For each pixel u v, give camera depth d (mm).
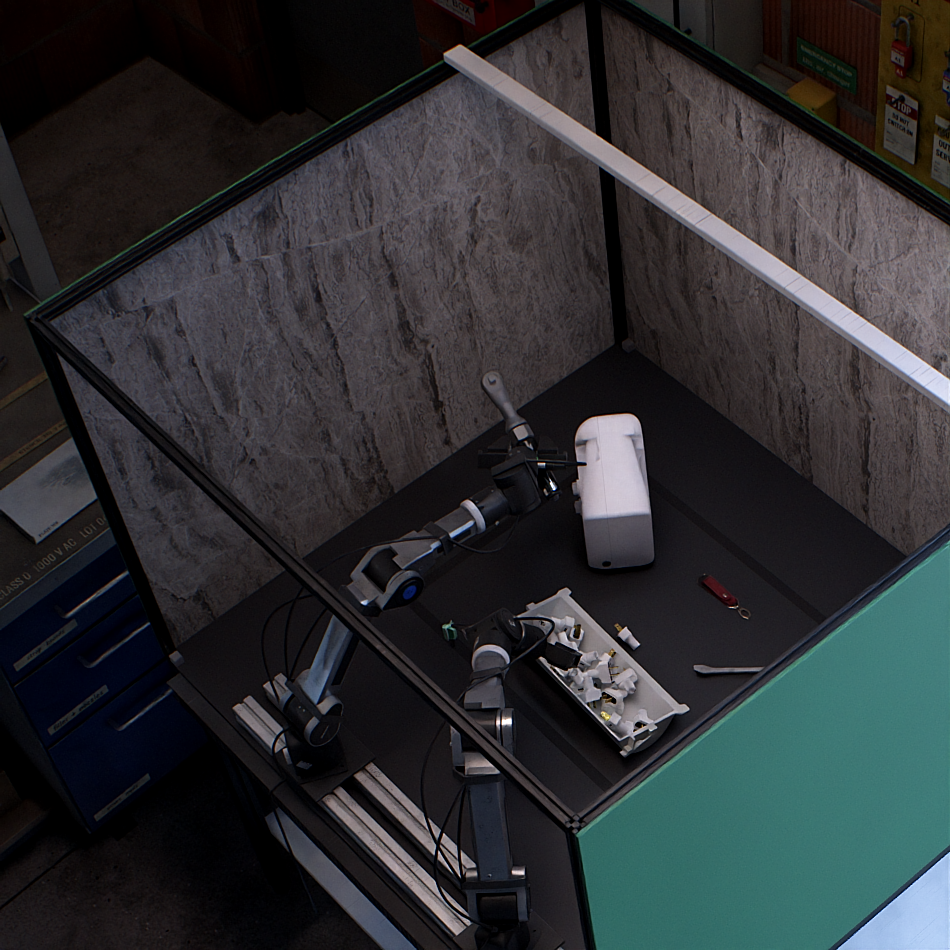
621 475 3466
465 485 3747
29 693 3817
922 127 3522
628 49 3249
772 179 3185
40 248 3932
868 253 3119
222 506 2644
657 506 3706
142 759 4216
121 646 3939
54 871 4330
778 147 3114
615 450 3471
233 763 3865
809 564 3627
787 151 3103
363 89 5278
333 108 5478
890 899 3307
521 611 3592
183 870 4322
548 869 3321
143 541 3335
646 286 3722
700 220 2855
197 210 2931
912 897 3975
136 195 5448
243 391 3272
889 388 3323
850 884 3108
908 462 3425
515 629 3151
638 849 2489
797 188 3149
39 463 3760
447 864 3027
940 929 3937
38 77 5525
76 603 3761
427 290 3431
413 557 3149
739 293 3489
